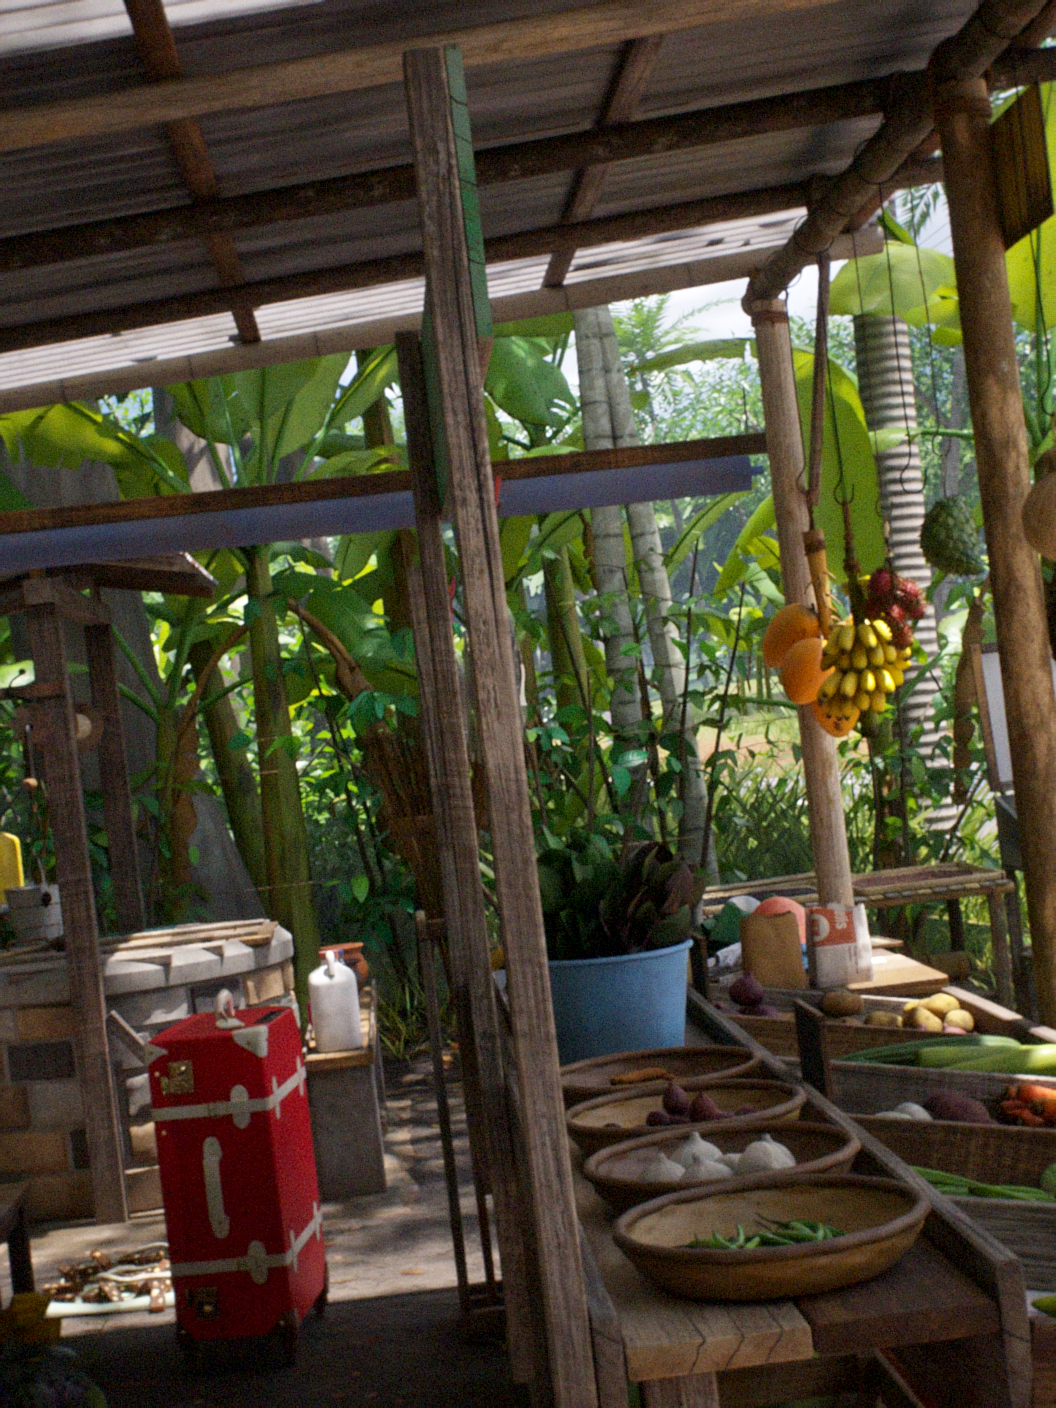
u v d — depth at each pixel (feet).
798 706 17.047
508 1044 10.532
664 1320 5.536
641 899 9.354
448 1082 28.322
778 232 17.031
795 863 33.679
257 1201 16.190
